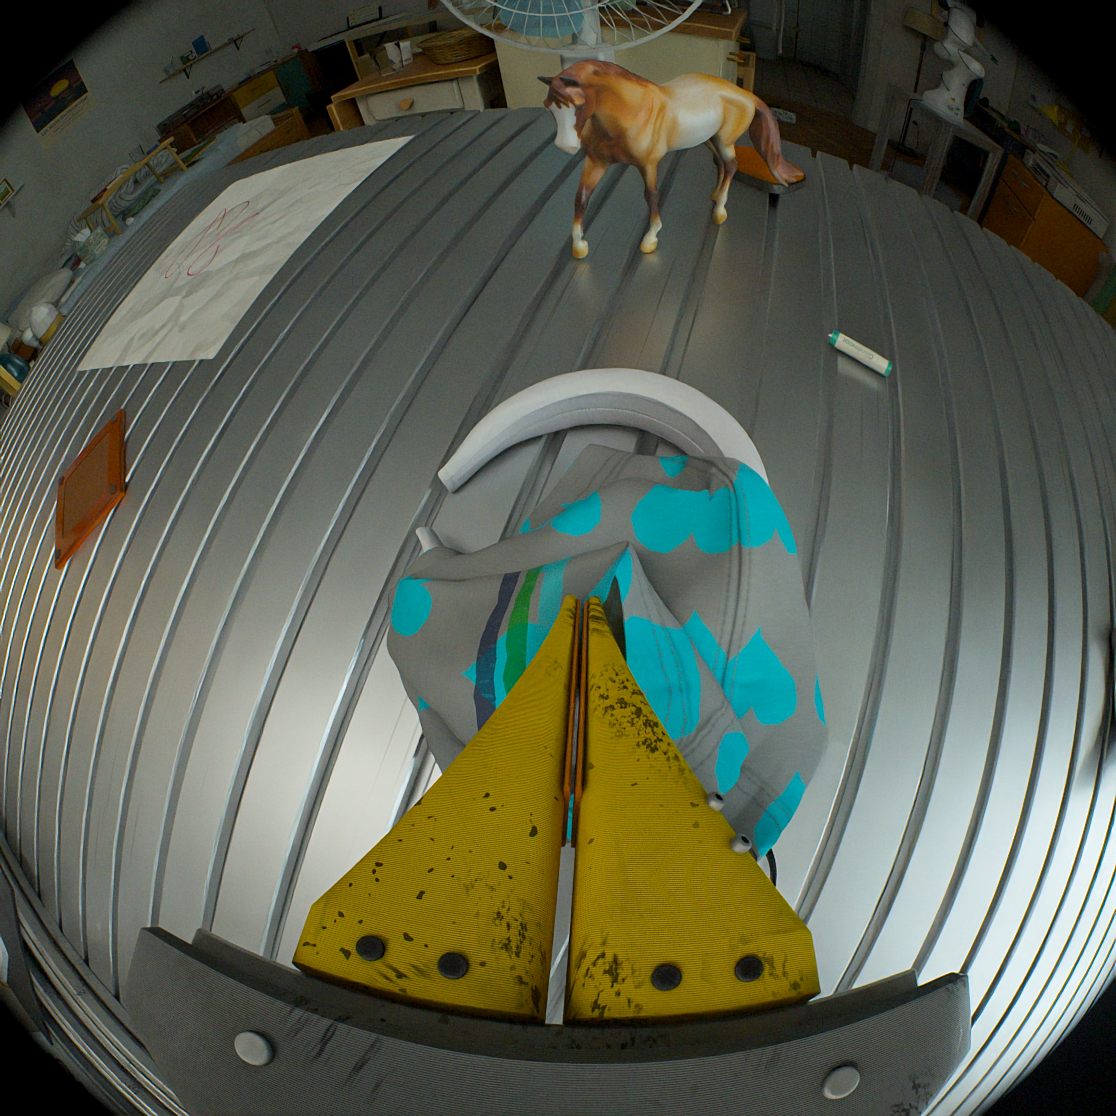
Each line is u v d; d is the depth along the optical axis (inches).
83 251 42.35
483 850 2.86
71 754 8.62
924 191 43.43
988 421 8.90
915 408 9.22
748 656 6.79
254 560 9.95
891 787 6.80
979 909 5.33
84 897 7.22
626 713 4.09
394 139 17.18
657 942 2.24
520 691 4.34
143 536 10.53
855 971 5.65
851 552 8.34
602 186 13.13
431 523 10.02
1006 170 34.97
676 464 8.39
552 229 12.37
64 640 9.93
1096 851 4.54
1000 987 4.08
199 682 8.95
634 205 12.54
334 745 8.70
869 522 8.48
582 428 9.82
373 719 8.33
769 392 9.68
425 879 2.62
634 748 3.72
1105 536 7.45
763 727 6.69
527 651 6.64
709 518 7.35
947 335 9.91
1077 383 8.98
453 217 13.25
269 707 9.08
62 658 9.86
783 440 9.27
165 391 12.50
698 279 11.69
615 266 11.49
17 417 16.20
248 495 10.36
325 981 2.14
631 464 8.87
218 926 6.98
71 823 7.89
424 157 15.63
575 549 7.71
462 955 2.17
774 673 6.83
